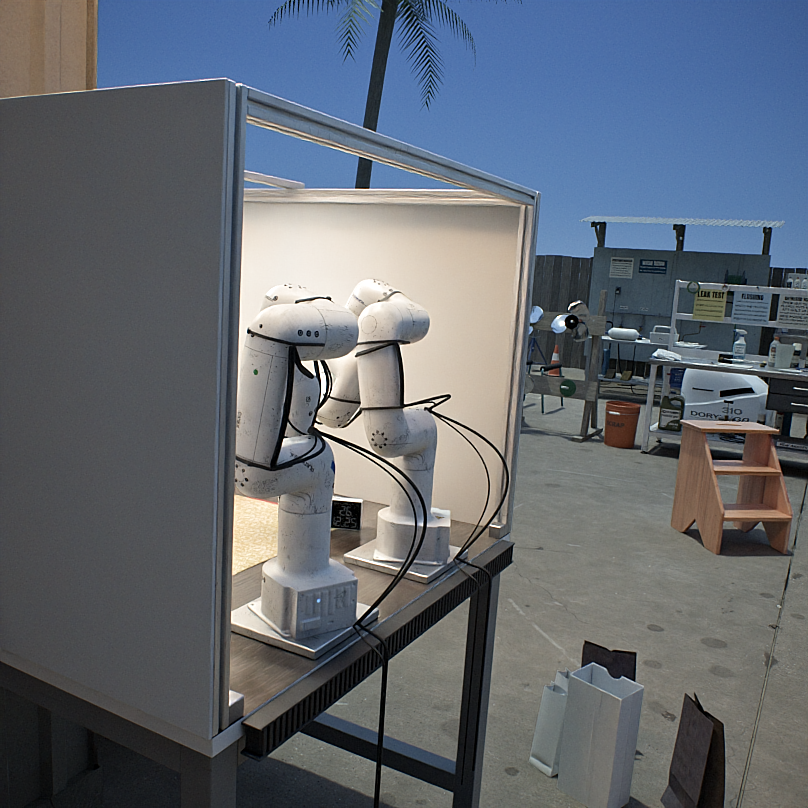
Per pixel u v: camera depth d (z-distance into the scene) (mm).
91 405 943
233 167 832
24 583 1047
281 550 1194
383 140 1072
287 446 1132
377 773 1164
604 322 6955
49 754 1818
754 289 6683
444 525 1479
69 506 984
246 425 1069
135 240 878
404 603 1337
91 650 996
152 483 908
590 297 12103
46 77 1578
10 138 961
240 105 819
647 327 11738
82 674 1011
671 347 7067
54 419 979
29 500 1022
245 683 1046
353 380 1509
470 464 1780
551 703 2194
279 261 1968
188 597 902
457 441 1789
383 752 1915
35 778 1812
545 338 12793
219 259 824
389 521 1484
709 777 1985
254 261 2006
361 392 1400
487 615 1496
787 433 6531
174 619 917
